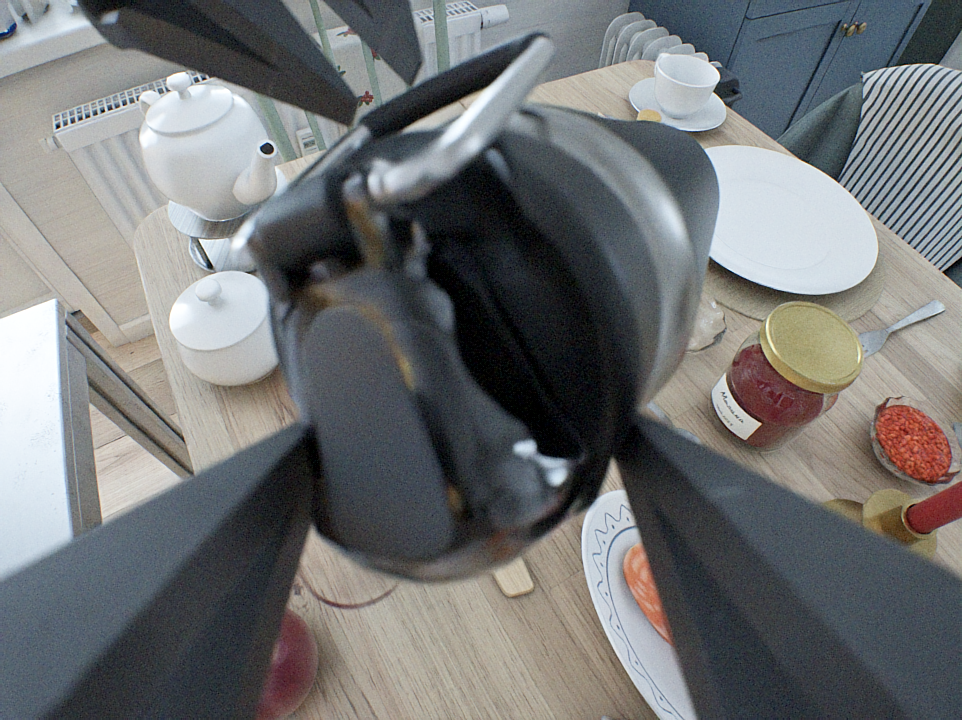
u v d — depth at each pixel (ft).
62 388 1.464
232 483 0.224
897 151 2.709
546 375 0.262
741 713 0.205
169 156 1.464
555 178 0.233
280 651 1.029
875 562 0.167
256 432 1.535
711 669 0.217
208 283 1.400
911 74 2.484
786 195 2.163
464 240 0.268
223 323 1.413
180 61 0.403
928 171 2.629
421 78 3.876
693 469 0.237
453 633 1.257
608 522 1.344
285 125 3.650
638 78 2.703
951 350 1.778
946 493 1.050
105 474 3.940
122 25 0.387
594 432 0.267
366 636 1.246
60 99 2.998
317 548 1.359
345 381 0.238
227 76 0.407
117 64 3.042
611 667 1.222
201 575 0.183
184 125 1.448
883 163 2.787
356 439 0.242
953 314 1.875
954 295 1.930
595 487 0.292
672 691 1.168
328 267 0.313
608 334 0.234
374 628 1.257
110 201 3.349
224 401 1.588
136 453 4.050
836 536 0.183
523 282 0.249
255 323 1.442
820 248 1.992
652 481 0.269
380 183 0.208
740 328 1.800
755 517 0.198
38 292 4.487
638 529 0.292
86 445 1.493
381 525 0.242
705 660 0.220
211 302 1.424
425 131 0.258
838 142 2.883
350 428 0.243
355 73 3.603
